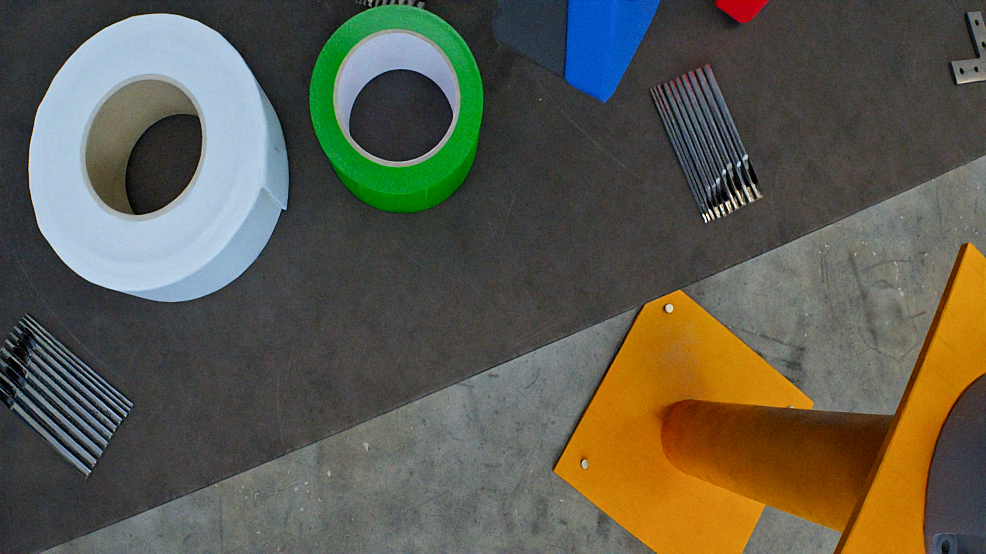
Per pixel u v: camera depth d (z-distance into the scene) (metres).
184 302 0.383
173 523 1.143
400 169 0.364
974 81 0.484
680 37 0.452
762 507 1.293
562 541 1.241
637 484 1.262
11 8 0.386
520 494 1.241
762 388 1.323
